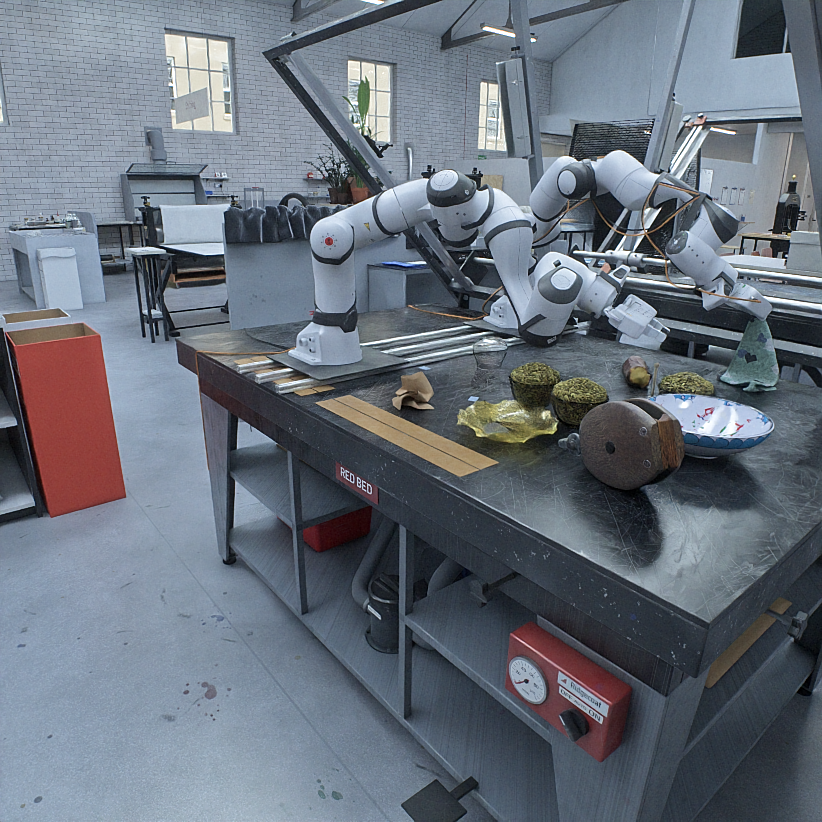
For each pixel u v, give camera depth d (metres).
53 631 1.941
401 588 1.365
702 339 1.966
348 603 1.915
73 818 1.341
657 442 0.938
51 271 6.998
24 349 2.386
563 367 1.767
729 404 1.251
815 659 1.673
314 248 1.518
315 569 2.087
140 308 5.798
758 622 1.346
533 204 1.950
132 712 1.643
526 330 1.377
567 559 0.871
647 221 3.294
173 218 5.915
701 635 0.723
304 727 1.614
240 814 1.371
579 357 1.878
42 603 2.074
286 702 1.694
